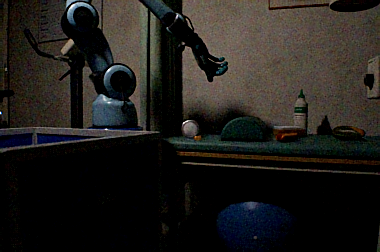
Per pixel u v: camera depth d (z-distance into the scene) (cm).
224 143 116.0
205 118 185.8
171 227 128.3
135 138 72.4
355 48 153.8
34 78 232.3
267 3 168.1
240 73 176.5
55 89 225.3
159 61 161.2
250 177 139.8
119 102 100.9
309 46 162.0
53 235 51.4
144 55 158.0
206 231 180.4
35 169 47.9
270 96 171.4
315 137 138.6
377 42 149.7
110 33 205.2
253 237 121.9
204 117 186.0
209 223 181.7
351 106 156.7
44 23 223.9
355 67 154.5
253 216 123.2
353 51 154.3
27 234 46.6
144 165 76.8
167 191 131.6
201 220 190.0
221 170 184.5
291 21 164.3
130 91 104.4
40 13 224.9
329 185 163.3
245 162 115.5
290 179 170.6
